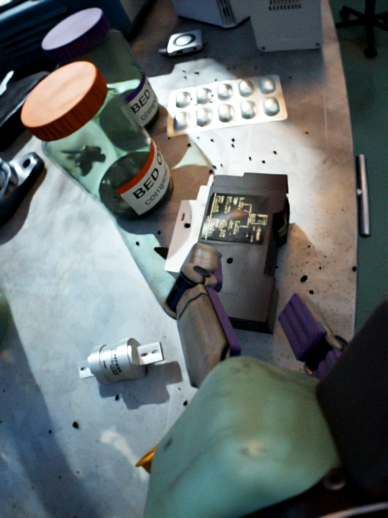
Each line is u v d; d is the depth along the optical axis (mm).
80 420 238
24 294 291
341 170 254
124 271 271
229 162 281
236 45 334
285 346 222
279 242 232
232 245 197
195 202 212
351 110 1306
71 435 235
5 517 220
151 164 243
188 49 337
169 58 352
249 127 289
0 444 246
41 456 234
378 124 1253
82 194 311
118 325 257
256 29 291
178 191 284
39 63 441
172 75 339
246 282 187
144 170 238
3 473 236
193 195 279
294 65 304
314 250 239
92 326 262
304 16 267
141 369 229
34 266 298
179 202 280
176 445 51
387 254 1082
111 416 234
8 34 354
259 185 205
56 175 330
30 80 370
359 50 1419
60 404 246
